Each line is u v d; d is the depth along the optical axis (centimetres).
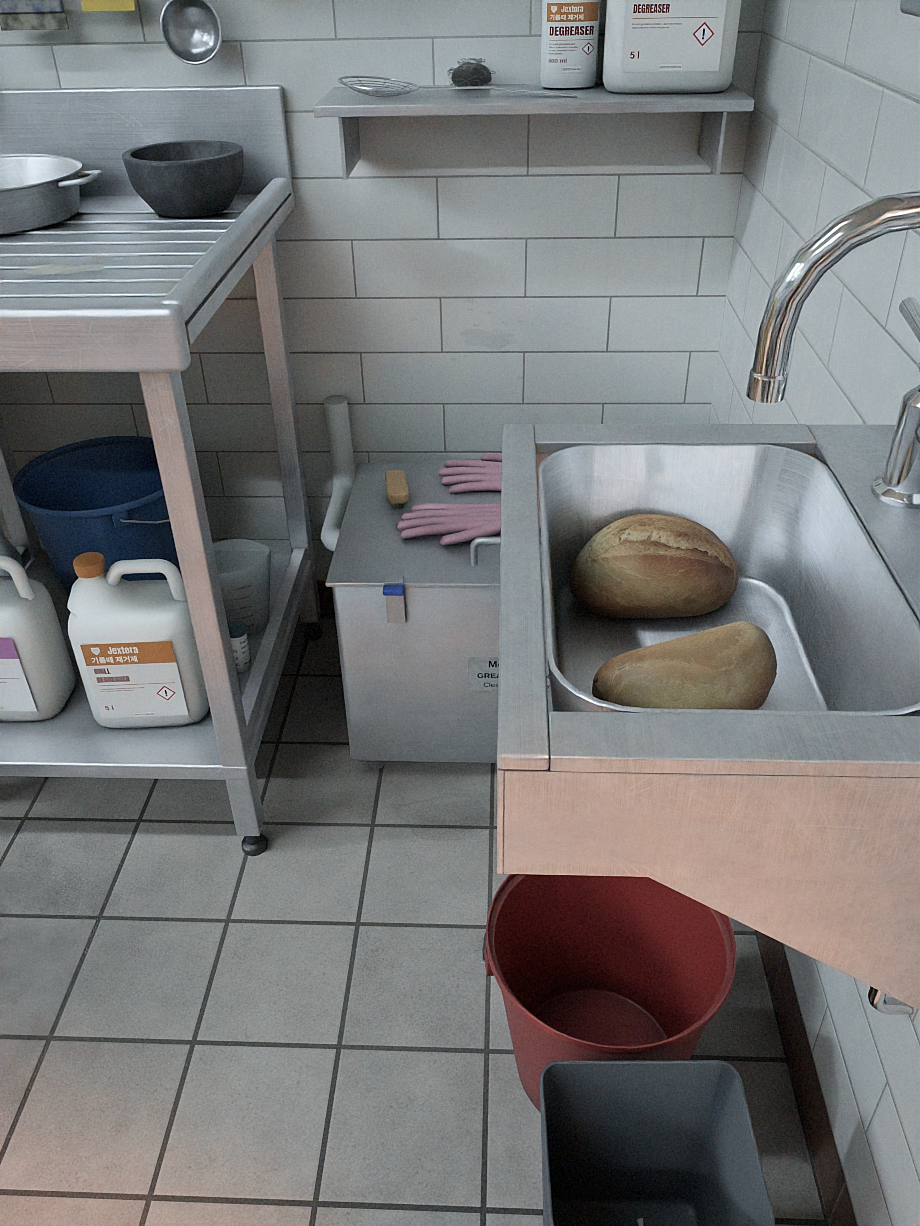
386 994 140.3
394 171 163.5
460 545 159.4
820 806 57.0
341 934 148.8
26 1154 122.9
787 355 64.1
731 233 166.8
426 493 174.1
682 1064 99.6
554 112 139.5
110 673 150.3
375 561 155.9
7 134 160.6
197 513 125.3
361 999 139.7
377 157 162.4
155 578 176.1
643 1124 105.4
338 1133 124.3
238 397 187.7
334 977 142.7
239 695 145.9
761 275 148.7
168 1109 127.2
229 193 150.2
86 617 146.3
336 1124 125.2
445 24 151.2
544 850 60.1
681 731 57.2
